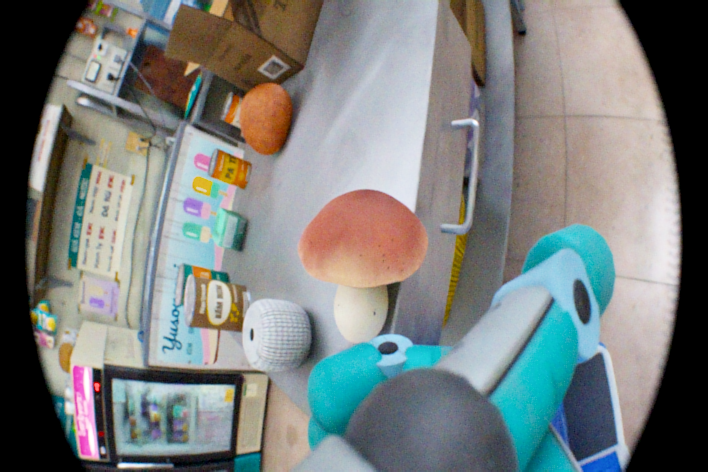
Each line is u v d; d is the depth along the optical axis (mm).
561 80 775
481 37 758
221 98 1840
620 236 592
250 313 322
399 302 267
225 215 511
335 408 71
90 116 1162
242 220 539
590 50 684
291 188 443
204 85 1230
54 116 831
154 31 1382
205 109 1763
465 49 380
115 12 1104
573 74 739
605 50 636
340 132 376
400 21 330
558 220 754
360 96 360
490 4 793
